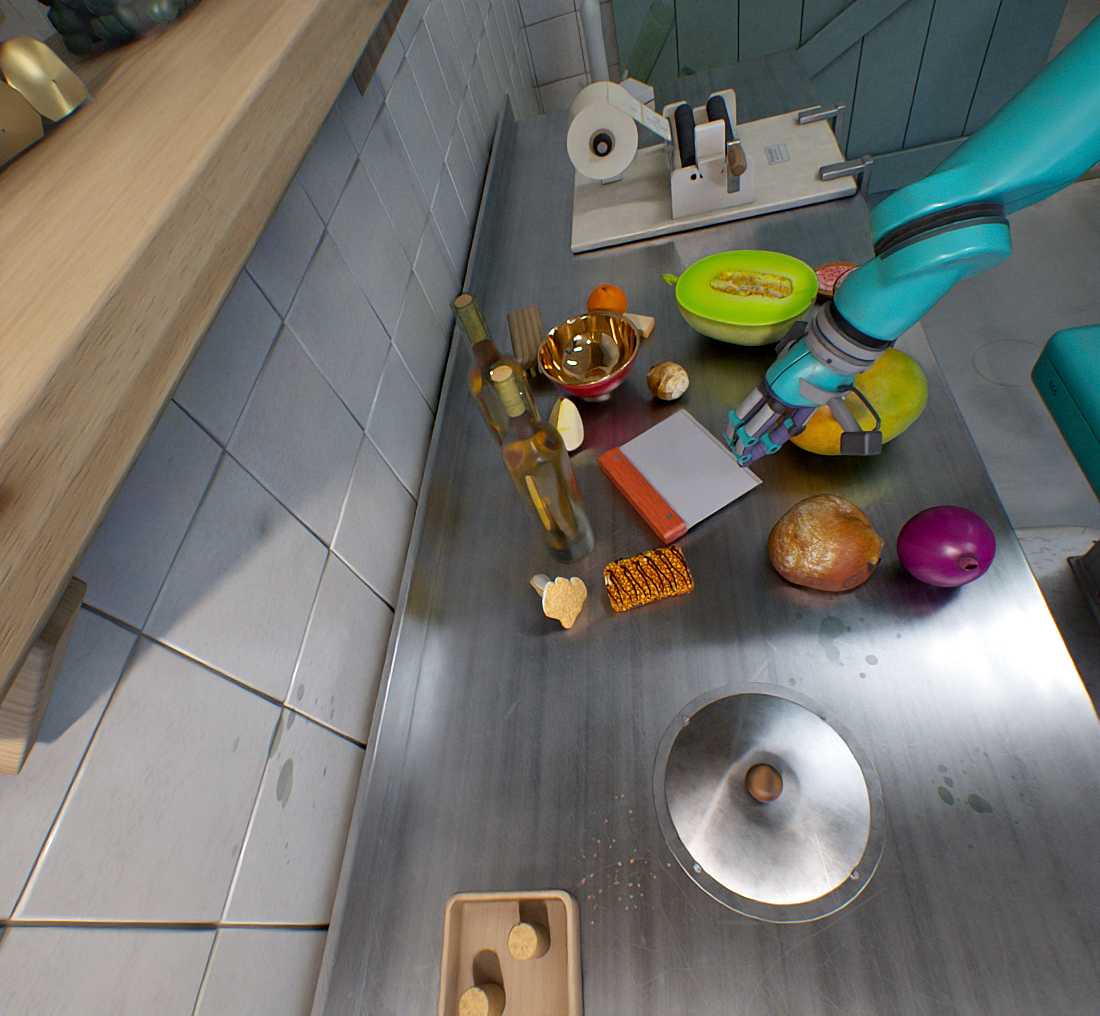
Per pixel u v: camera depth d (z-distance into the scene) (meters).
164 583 0.403
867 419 0.598
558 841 0.536
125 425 0.128
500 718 0.612
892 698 0.530
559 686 0.615
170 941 0.379
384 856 0.560
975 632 0.543
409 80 0.893
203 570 0.432
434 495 0.749
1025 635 0.531
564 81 1.836
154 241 0.140
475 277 0.993
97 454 0.121
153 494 0.397
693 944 0.471
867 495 0.645
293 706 0.512
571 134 0.966
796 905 0.465
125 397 0.129
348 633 0.602
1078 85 0.328
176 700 0.400
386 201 0.779
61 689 0.329
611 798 0.544
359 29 0.252
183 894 0.391
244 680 0.461
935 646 0.545
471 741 0.607
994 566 0.570
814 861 0.473
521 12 1.704
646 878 0.503
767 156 1.023
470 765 0.594
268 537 0.502
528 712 0.608
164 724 0.389
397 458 0.741
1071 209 1.961
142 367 0.134
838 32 1.646
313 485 0.569
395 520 0.721
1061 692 0.500
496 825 0.556
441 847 0.558
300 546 0.542
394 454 0.734
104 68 0.253
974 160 0.360
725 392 0.776
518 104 1.619
